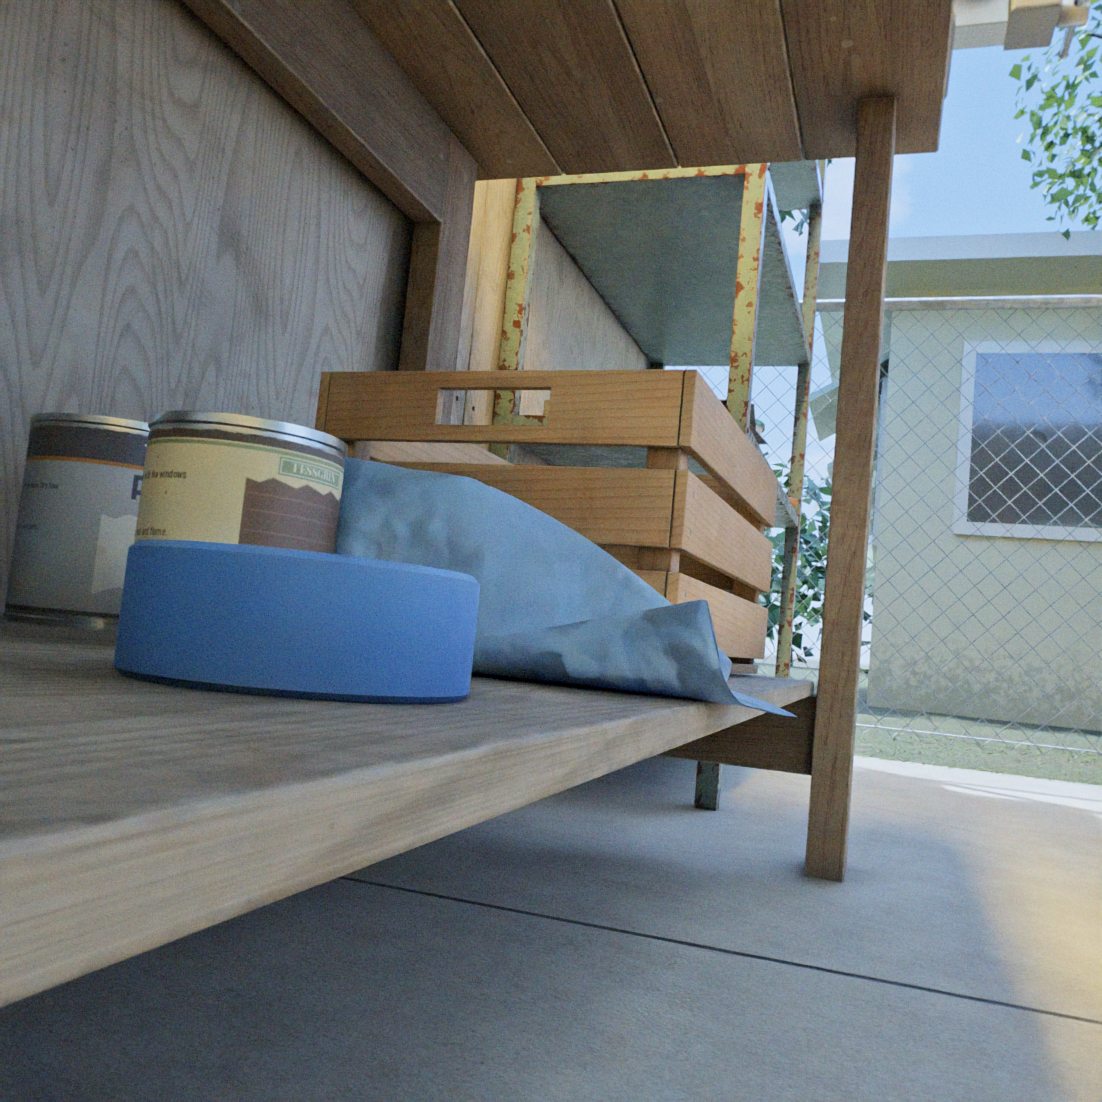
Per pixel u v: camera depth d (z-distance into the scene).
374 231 1.175
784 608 2.322
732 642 0.838
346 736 0.174
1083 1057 0.588
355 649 0.243
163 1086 0.447
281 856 0.120
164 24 0.829
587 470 0.676
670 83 1.087
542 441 0.690
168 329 0.856
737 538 0.831
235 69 0.919
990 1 1.042
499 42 1.041
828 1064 0.542
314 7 0.941
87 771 0.116
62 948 0.088
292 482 0.418
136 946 0.097
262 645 0.237
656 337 2.280
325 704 0.232
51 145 0.729
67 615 0.559
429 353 1.214
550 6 0.973
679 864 1.008
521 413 1.670
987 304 2.522
